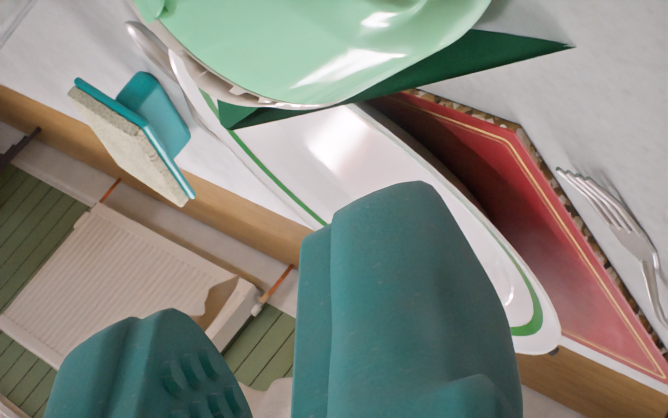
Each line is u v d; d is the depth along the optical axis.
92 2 0.995
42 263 6.034
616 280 0.755
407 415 0.093
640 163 0.630
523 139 0.685
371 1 0.394
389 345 0.102
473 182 0.770
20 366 5.707
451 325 0.107
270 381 4.990
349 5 0.397
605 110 0.611
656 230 0.677
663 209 0.653
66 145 6.221
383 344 0.103
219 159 1.116
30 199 6.352
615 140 0.628
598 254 0.741
